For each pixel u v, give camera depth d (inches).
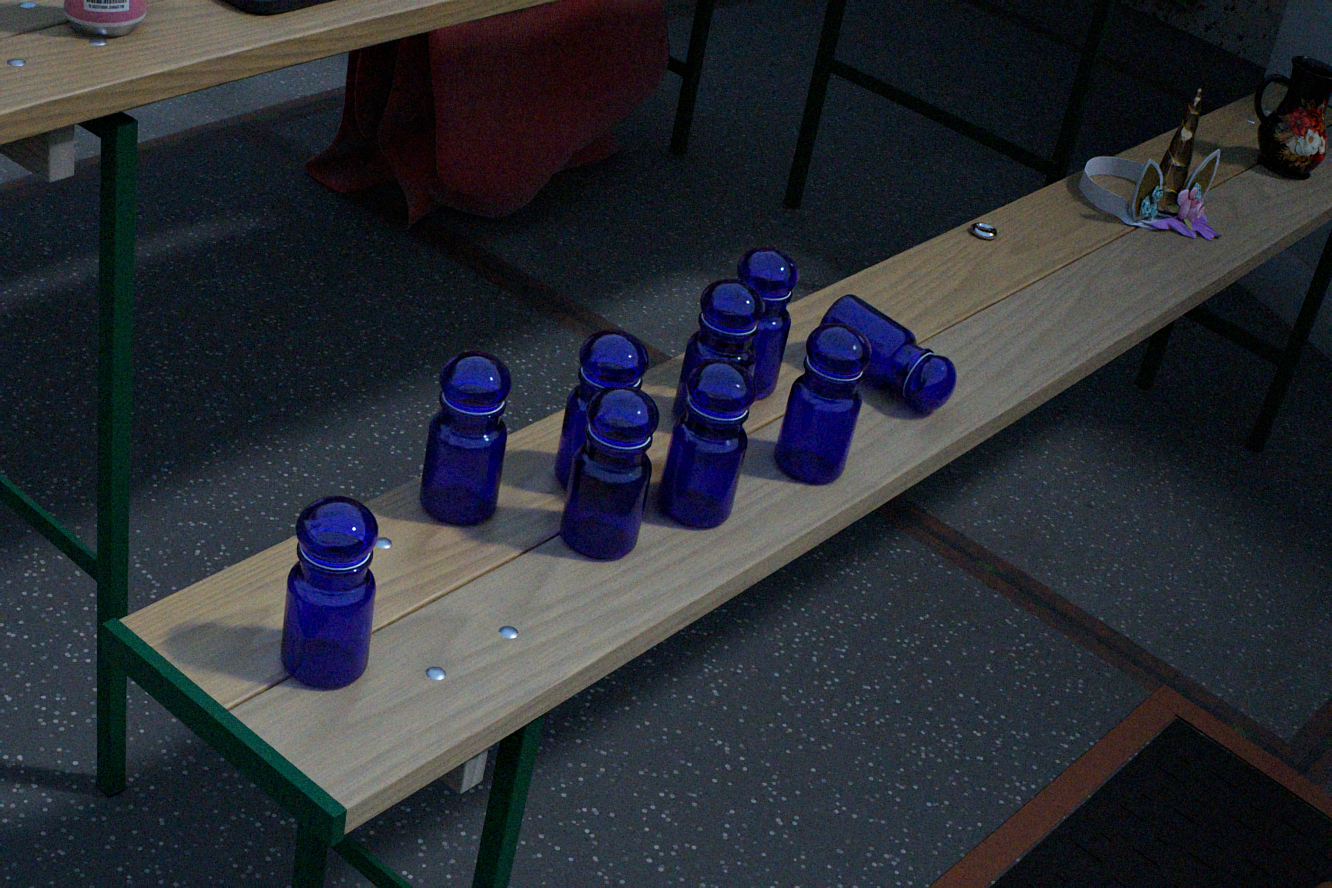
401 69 108.33
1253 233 83.01
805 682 83.46
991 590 90.15
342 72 132.48
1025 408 68.91
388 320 105.13
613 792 77.00
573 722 80.15
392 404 98.35
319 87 130.01
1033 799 78.42
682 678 82.99
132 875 71.41
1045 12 161.21
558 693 53.70
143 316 103.40
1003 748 81.04
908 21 154.00
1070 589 90.83
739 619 86.61
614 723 80.31
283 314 104.72
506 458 61.82
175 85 56.13
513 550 57.92
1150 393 107.27
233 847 72.97
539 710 53.43
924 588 89.77
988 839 76.30
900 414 66.33
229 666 52.67
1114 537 94.84
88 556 68.53
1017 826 77.04
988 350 70.78
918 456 64.24
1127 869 75.48
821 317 71.41
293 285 107.38
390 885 63.71
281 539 88.49
